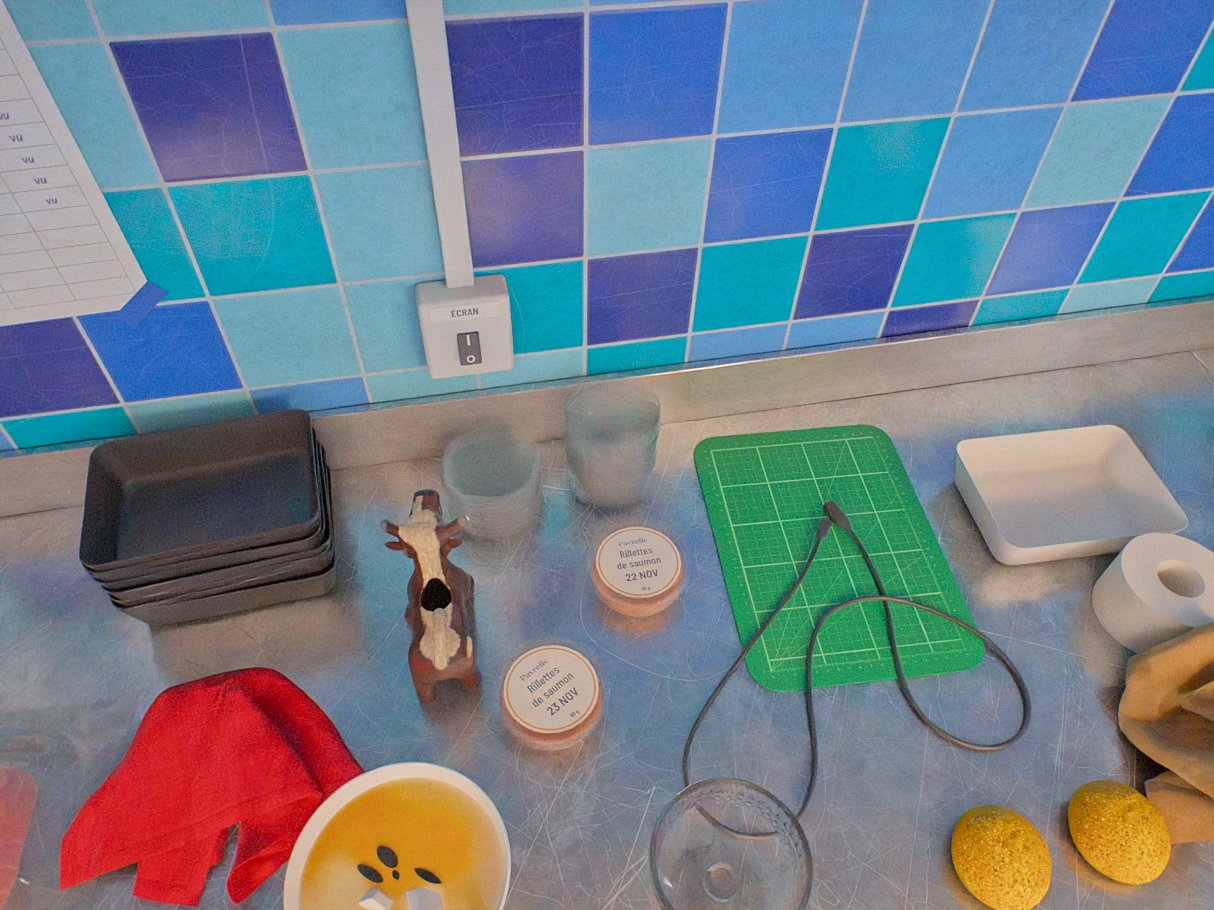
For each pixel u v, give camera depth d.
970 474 0.938
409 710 0.756
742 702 0.768
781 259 0.850
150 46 0.595
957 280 0.921
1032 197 0.857
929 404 1.008
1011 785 0.727
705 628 0.814
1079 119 0.799
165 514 0.792
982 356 1.003
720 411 0.980
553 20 0.637
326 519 0.809
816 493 0.917
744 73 0.698
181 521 0.788
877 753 0.742
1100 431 0.932
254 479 0.820
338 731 0.734
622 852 0.686
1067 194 0.864
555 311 0.840
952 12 0.696
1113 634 0.818
